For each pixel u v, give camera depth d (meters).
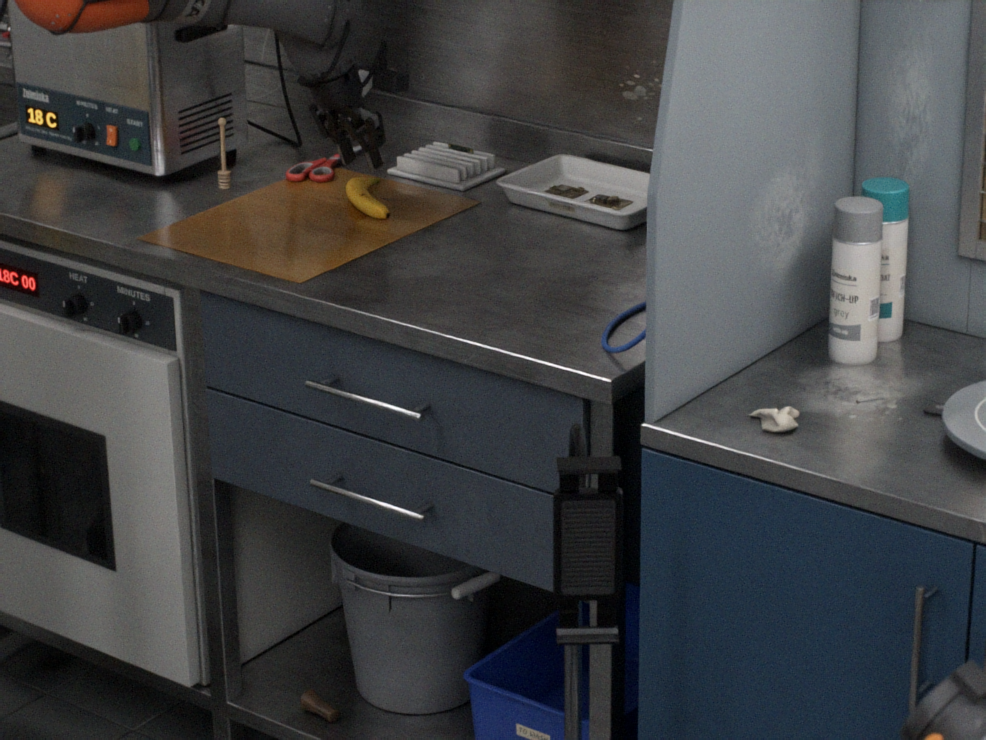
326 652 4.014
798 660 3.143
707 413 3.202
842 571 3.057
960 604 2.967
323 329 3.474
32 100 4.009
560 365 3.223
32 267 3.841
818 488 3.040
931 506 2.949
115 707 4.214
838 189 3.436
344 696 3.886
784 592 3.122
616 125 3.871
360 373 3.457
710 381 3.268
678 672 3.270
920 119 3.370
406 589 3.720
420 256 3.597
